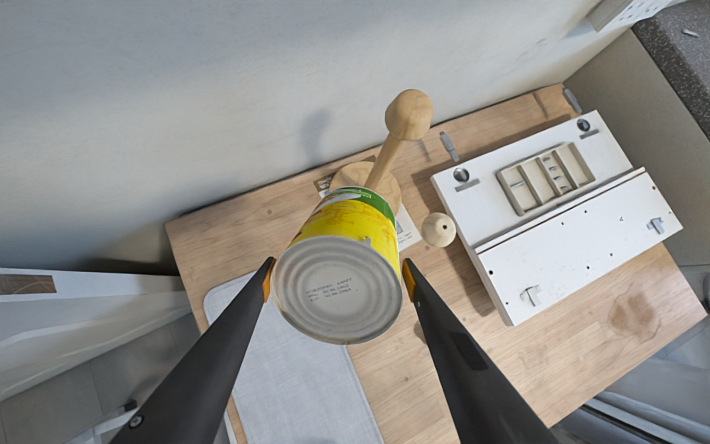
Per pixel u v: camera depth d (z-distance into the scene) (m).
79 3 0.177
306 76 0.324
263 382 0.455
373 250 0.135
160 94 0.264
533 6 0.383
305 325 0.163
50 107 0.232
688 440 0.646
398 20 0.304
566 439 0.818
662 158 0.630
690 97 0.555
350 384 0.472
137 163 0.341
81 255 0.511
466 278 0.547
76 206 0.370
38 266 0.481
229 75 0.277
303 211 0.532
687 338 1.426
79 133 0.267
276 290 0.156
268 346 0.468
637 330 0.574
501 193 0.541
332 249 0.141
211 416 0.085
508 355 0.525
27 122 0.235
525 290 0.486
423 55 0.382
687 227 0.636
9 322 0.332
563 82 0.759
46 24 0.180
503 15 0.374
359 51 0.323
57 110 0.237
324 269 0.147
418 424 0.476
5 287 0.282
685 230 0.641
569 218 0.532
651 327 0.580
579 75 0.718
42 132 0.250
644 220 0.555
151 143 0.320
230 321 0.113
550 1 0.389
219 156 0.401
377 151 0.583
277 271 0.150
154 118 0.288
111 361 1.061
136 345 1.084
